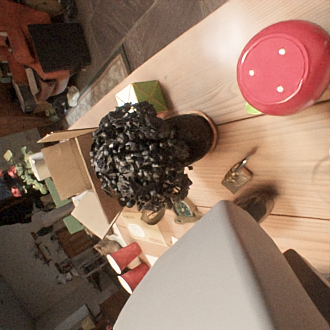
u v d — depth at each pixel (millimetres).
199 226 84
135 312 69
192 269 56
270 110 125
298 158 212
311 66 96
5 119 2457
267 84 115
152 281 78
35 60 1617
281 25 101
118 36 1407
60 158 542
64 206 727
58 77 1784
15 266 3909
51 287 4366
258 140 240
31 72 1780
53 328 3703
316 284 71
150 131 173
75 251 4457
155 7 1074
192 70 267
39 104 2612
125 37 1362
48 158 520
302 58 96
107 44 1541
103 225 417
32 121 3124
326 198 203
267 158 241
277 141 223
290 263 89
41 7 1719
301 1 155
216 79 248
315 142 192
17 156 4056
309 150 200
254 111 186
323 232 219
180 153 179
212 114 274
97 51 1682
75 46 1694
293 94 107
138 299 76
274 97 115
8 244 3853
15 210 3669
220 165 300
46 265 4337
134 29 1268
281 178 236
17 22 1541
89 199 547
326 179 197
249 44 115
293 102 111
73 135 439
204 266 52
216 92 256
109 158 183
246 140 253
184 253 71
